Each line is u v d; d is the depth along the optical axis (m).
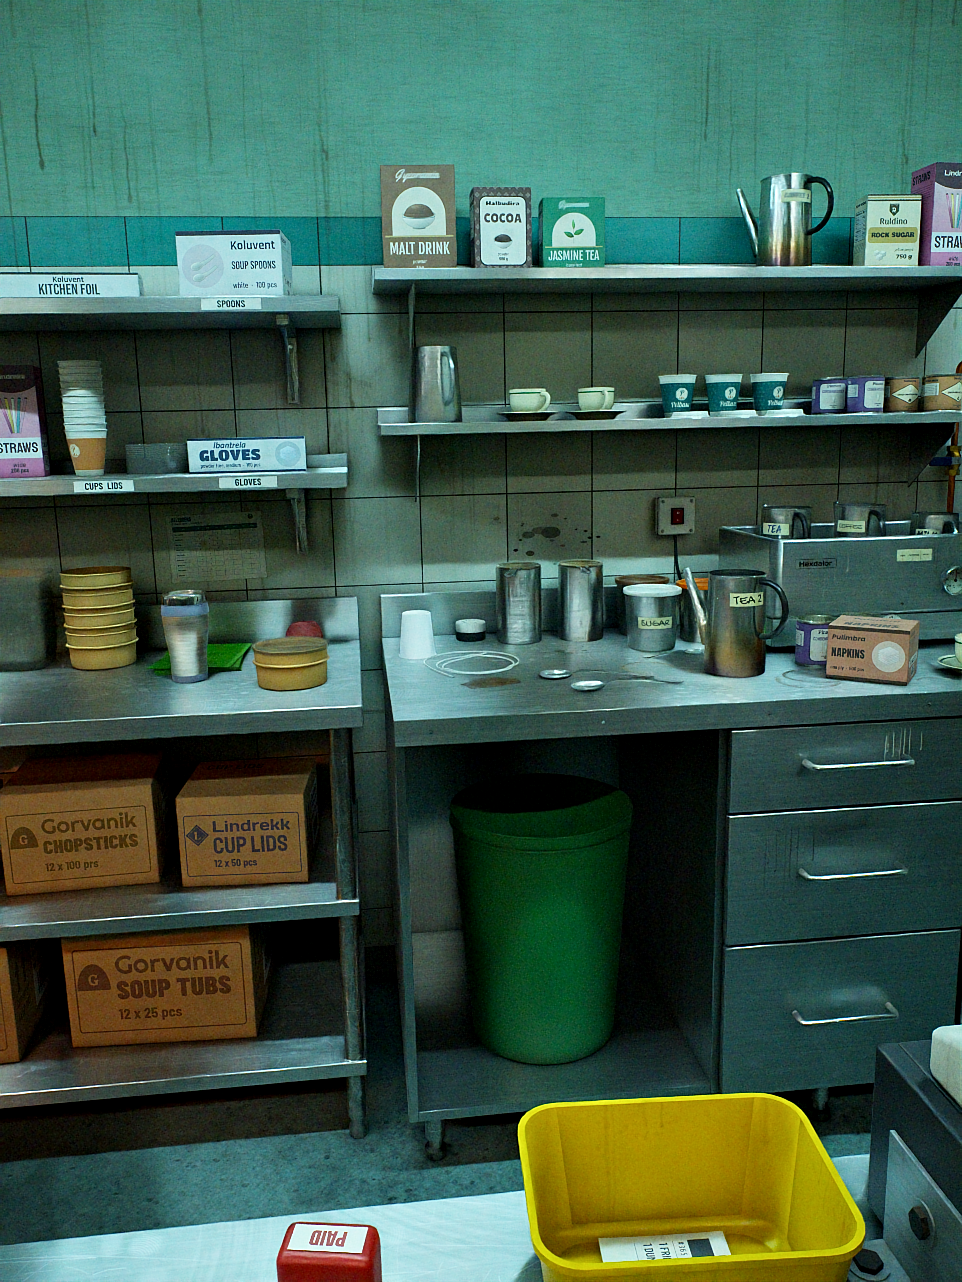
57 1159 1.957
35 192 2.126
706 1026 1.920
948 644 2.164
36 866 1.938
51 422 2.216
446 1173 1.897
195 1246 0.570
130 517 2.274
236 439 2.054
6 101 2.087
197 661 1.964
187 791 1.961
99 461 2.072
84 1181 1.897
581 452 2.365
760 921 1.835
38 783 1.965
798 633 1.998
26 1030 2.026
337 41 2.138
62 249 2.153
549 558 2.404
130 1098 2.133
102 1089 1.904
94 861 1.955
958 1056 0.506
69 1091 1.897
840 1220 0.496
